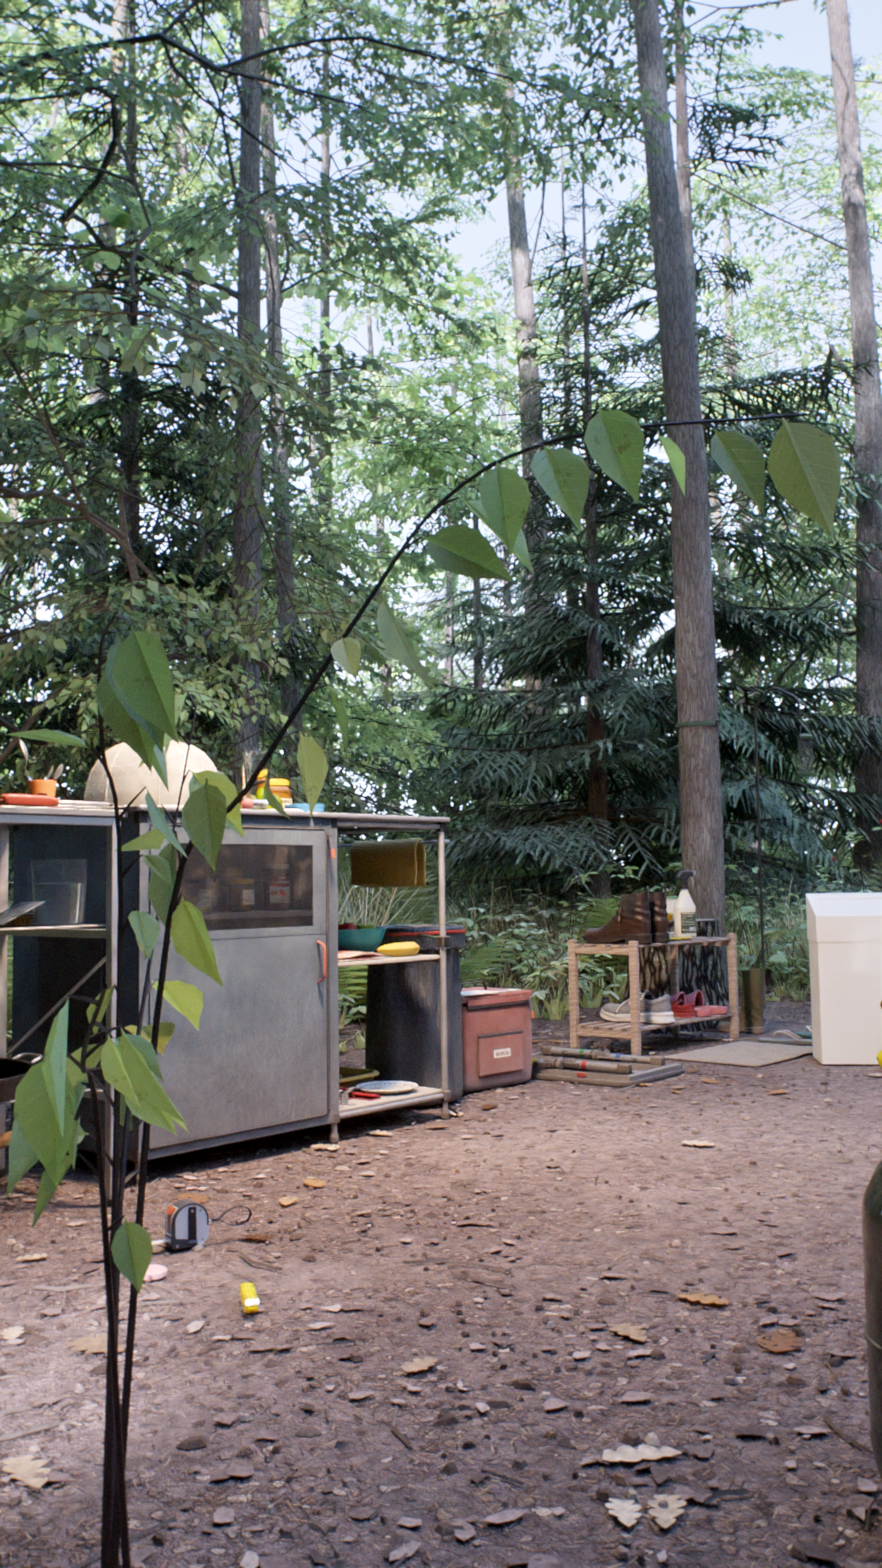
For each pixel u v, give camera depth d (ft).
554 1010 20.010
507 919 26.230
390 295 42.209
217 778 4.924
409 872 12.300
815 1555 4.074
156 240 24.517
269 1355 5.881
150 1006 9.439
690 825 20.298
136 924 3.498
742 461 3.339
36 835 10.395
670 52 28.508
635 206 44.960
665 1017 15.923
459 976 12.843
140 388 31.124
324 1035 10.677
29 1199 8.879
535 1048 16.531
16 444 22.094
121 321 15.791
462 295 48.878
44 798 8.514
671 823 29.221
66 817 8.632
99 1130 3.390
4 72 16.558
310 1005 10.577
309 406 20.483
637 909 15.754
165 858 3.928
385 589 21.461
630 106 17.317
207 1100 9.748
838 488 3.286
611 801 34.043
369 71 34.479
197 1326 6.272
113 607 17.408
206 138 47.063
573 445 29.585
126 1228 3.457
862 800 34.974
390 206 60.063
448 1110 11.760
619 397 33.441
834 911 15.023
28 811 8.400
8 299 15.885
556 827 27.354
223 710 18.519
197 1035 9.723
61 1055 2.305
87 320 15.325
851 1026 14.732
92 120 35.438
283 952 10.399
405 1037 12.331
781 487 3.362
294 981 10.469
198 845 3.745
